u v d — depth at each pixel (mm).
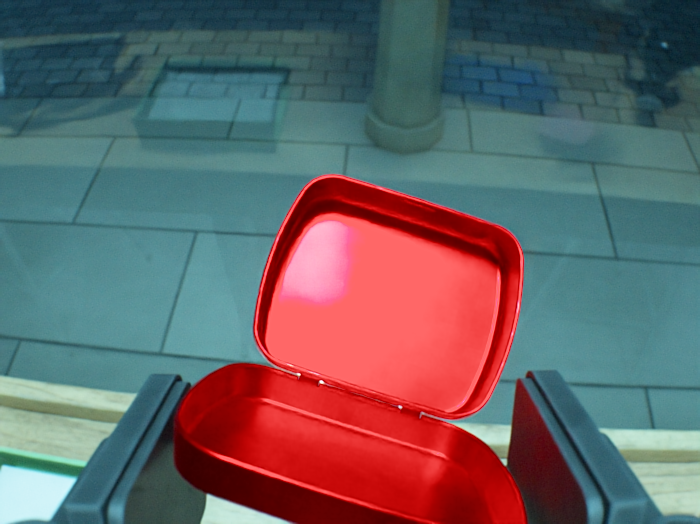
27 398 382
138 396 94
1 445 388
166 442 88
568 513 75
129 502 72
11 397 385
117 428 84
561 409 88
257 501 79
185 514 96
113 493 71
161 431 86
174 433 85
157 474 83
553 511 81
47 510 332
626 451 361
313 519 79
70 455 386
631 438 361
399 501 97
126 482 74
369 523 78
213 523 360
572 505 74
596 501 69
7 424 398
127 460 77
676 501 361
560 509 78
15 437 392
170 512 88
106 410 379
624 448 358
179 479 94
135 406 91
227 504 368
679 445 356
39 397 381
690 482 369
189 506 99
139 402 92
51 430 397
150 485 80
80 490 70
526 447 96
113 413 382
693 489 365
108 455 78
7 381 388
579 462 76
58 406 386
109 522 69
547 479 85
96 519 67
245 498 79
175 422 84
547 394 92
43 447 389
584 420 84
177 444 83
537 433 90
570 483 75
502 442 363
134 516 73
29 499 335
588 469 74
